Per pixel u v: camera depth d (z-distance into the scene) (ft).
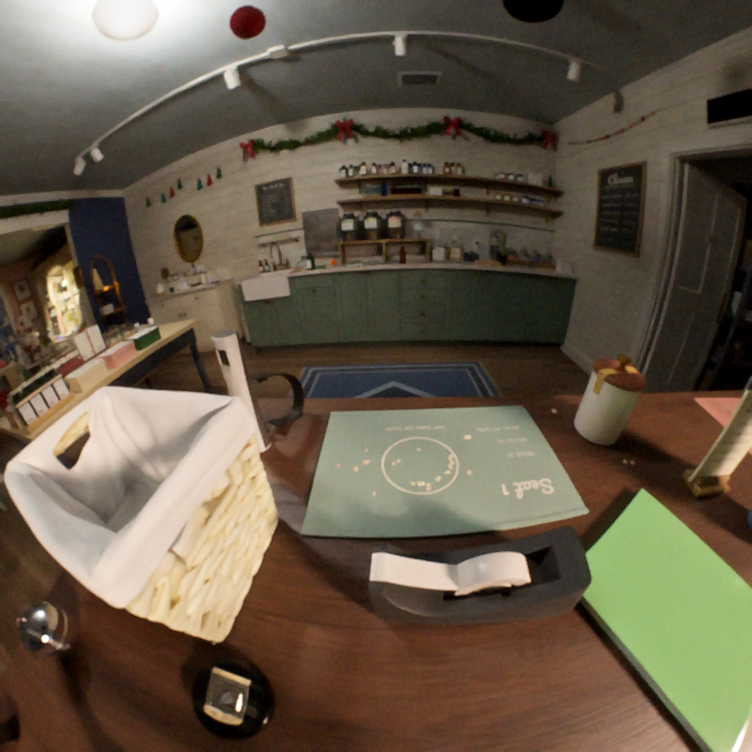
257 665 0.419
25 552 2.283
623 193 4.234
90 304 7.565
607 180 4.625
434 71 4.021
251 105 4.987
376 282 8.302
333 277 8.273
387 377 7.752
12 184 2.423
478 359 8.483
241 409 0.583
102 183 5.949
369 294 8.506
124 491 0.716
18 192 2.911
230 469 0.565
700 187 2.370
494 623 0.490
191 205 8.509
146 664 0.346
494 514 0.770
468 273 7.851
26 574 1.944
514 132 6.401
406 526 0.772
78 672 0.239
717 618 0.220
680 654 0.214
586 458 0.914
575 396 1.299
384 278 8.213
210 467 0.463
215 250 9.644
